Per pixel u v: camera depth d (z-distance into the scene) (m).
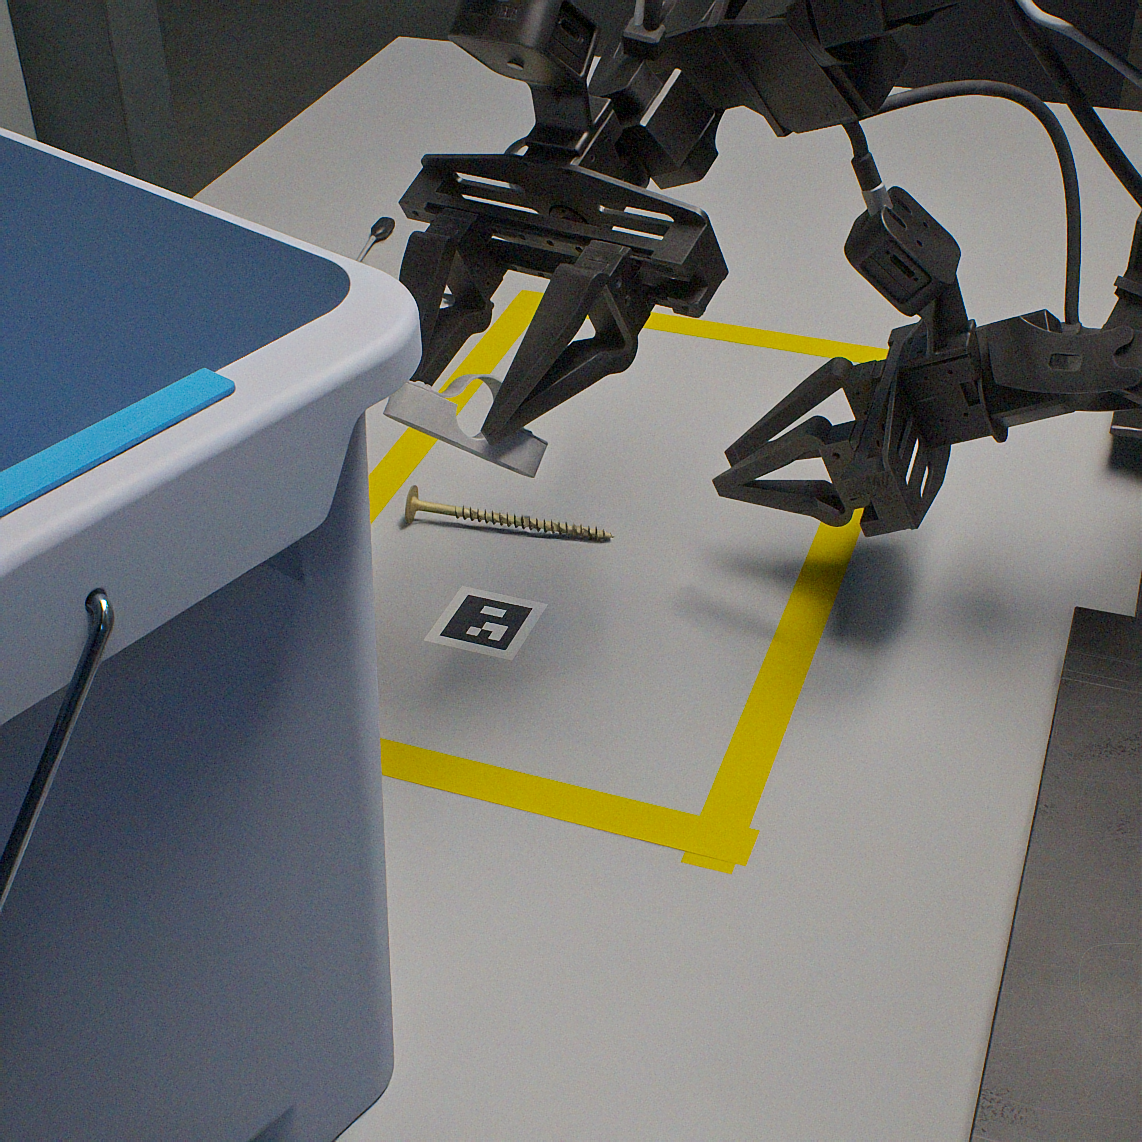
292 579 0.474
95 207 0.534
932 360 0.795
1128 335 0.757
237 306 0.508
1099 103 2.869
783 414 0.874
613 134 0.718
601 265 0.687
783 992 0.684
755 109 0.742
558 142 0.705
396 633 0.880
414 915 0.722
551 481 0.992
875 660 0.852
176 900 0.493
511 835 0.759
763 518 0.956
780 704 0.827
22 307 0.592
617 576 0.915
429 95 1.502
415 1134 0.634
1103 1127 0.587
